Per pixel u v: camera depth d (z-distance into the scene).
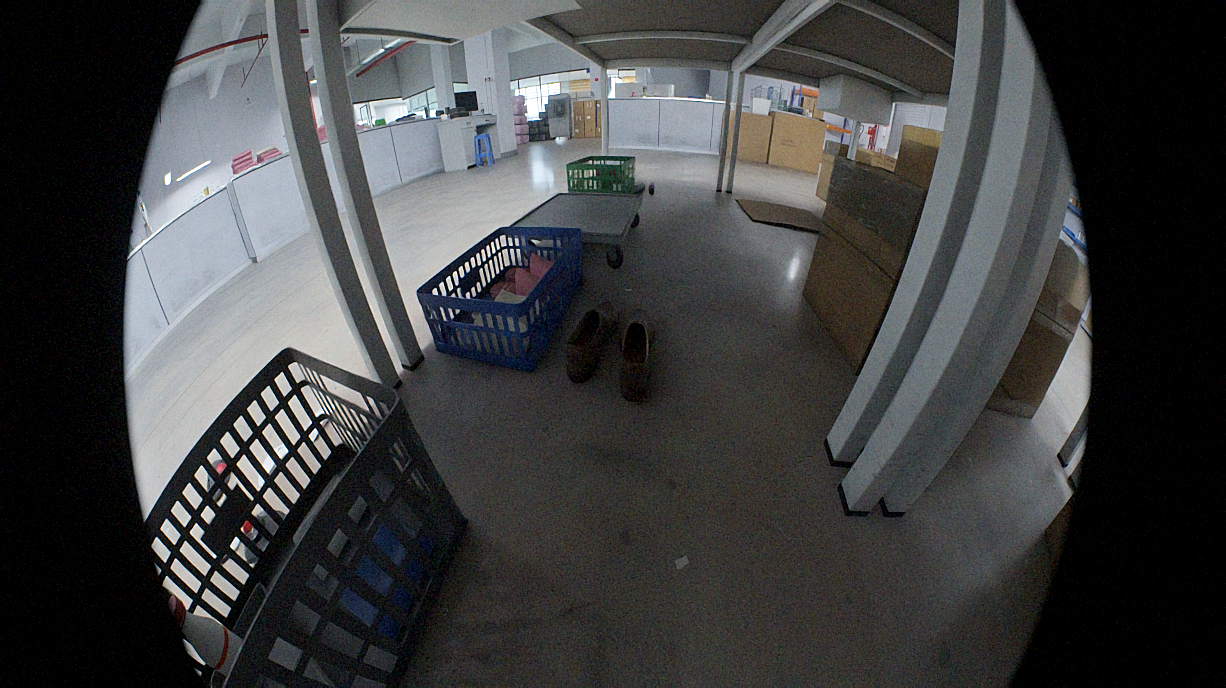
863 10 0.521
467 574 0.349
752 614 0.305
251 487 0.262
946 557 0.268
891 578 0.286
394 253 1.398
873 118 1.329
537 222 1.132
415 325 0.832
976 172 0.170
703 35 1.244
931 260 0.243
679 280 1.008
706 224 1.531
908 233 0.429
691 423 0.549
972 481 0.339
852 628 0.259
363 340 0.512
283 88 0.253
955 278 0.202
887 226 0.495
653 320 0.820
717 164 3.921
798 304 0.885
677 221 1.561
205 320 1.046
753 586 0.331
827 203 0.762
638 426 0.549
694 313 0.845
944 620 0.206
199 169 3.037
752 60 1.412
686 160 4.108
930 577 0.260
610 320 0.753
